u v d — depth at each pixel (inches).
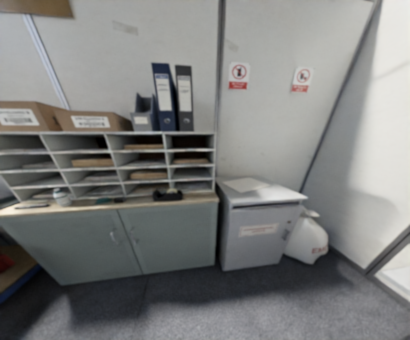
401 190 26.38
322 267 35.14
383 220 29.12
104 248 26.22
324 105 36.01
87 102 28.72
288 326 23.98
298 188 48.85
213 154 25.02
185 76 19.34
